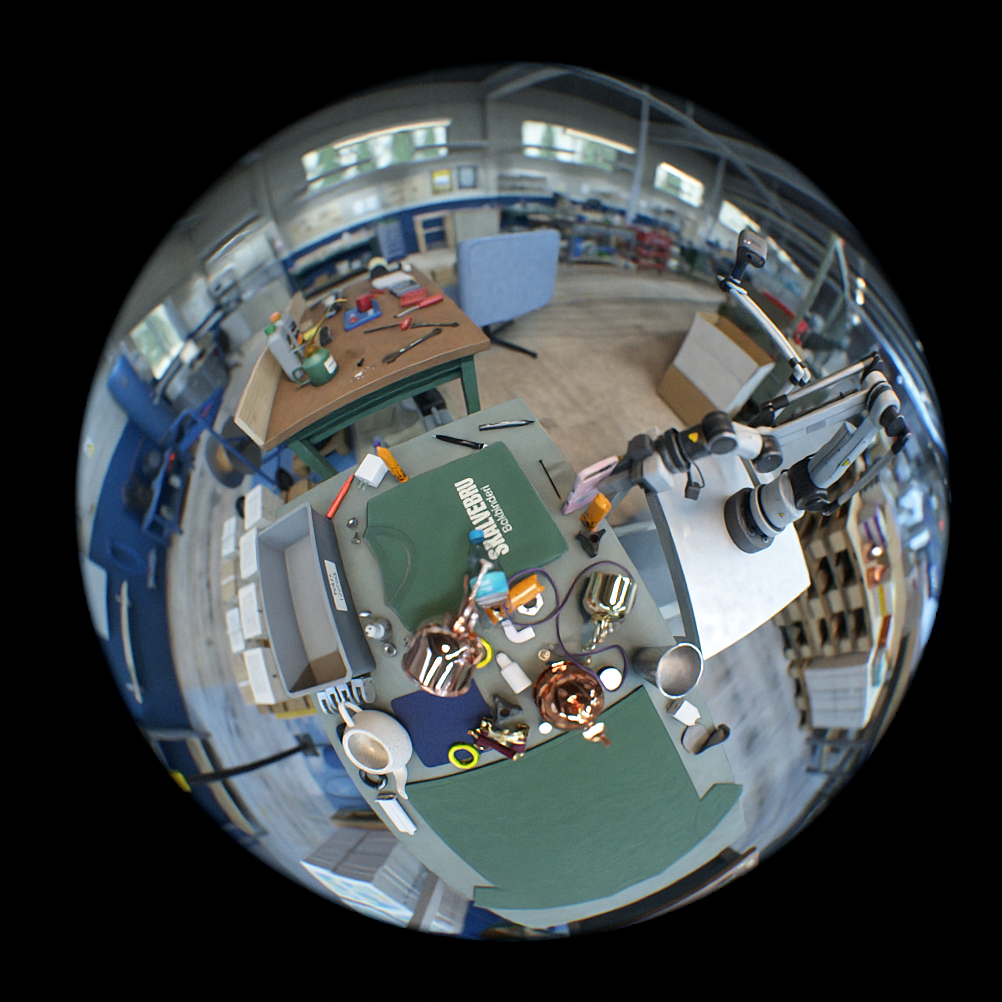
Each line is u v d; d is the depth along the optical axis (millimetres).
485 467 529
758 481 439
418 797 268
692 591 428
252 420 454
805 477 281
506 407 650
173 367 1180
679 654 339
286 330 536
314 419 554
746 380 1049
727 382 1187
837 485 919
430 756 318
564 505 534
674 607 1023
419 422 1408
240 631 722
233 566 850
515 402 658
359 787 261
